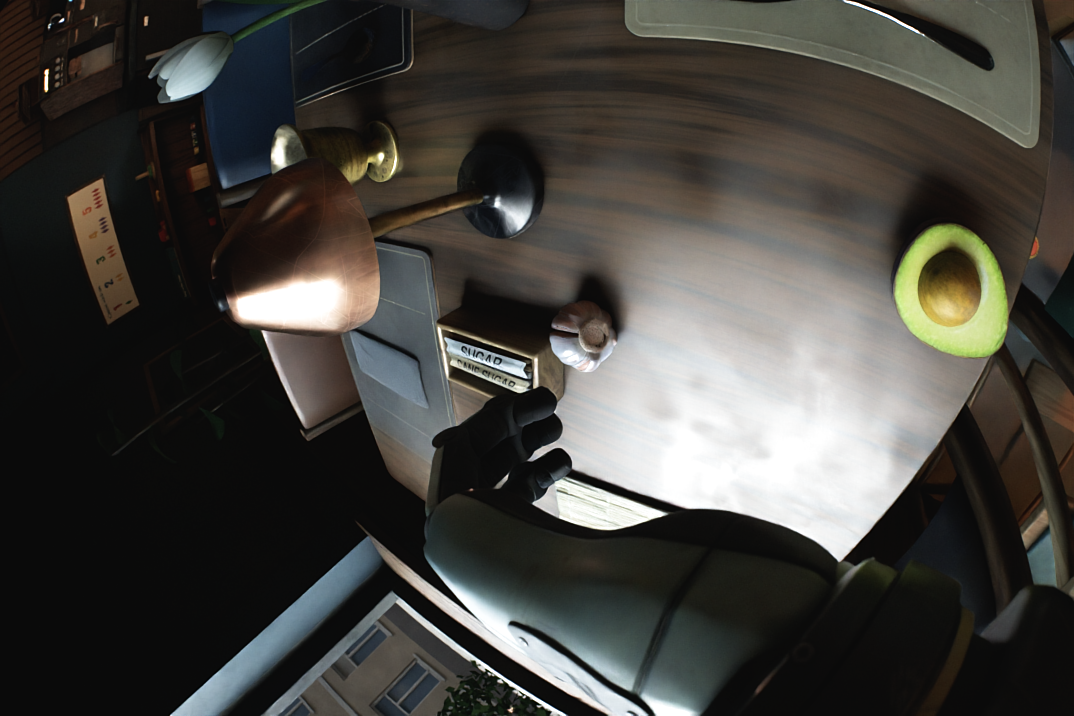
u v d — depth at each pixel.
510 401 0.166
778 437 0.279
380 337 0.540
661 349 0.304
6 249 0.576
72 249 1.039
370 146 0.338
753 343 0.256
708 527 0.062
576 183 0.269
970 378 0.160
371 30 0.257
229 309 0.156
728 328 0.262
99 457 0.871
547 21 0.203
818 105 0.151
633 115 0.218
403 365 0.528
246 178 0.453
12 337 0.754
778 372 0.255
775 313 0.236
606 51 0.200
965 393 0.166
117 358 1.447
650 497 0.400
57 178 0.765
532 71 0.233
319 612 0.723
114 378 1.286
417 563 0.730
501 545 0.085
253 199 0.149
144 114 1.106
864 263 0.183
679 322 0.283
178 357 0.620
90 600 0.468
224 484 0.876
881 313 0.189
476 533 0.089
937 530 0.239
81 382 1.249
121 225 1.299
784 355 0.246
